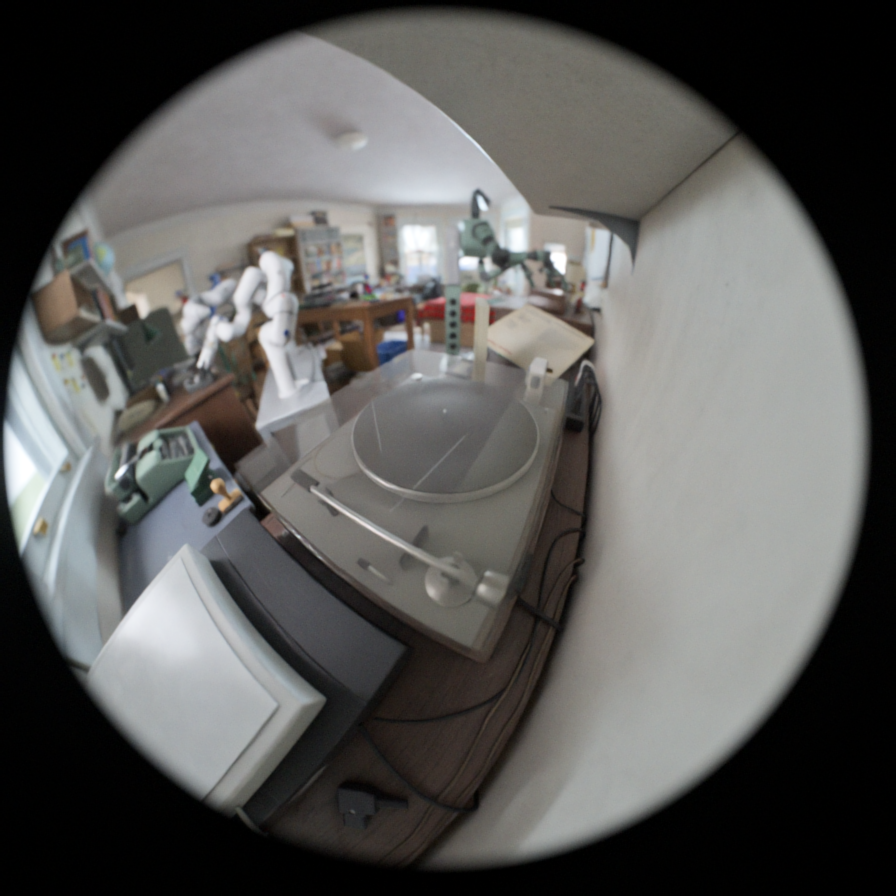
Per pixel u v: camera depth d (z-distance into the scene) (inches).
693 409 5.18
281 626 5.85
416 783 2.95
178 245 52.16
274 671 3.73
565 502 13.46
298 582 7.28
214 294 28.26
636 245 11.71
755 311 2.05
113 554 8.58
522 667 6.73
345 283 152.15
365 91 19.79
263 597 6.56
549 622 7.96
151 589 4.14
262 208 79.61
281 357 31.28
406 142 52.68
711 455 3.90
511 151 6.07
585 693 4.16
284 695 3.19
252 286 26.55
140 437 19.82
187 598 4.46
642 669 2.89
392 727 5.00
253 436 41.42
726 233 2.20
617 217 11.18
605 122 2.28
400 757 3.92
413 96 24.65
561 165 6.40
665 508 5.60
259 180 52.39
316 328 137.70
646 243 9.61
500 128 4.32
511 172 8.46
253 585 6.85
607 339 22.67
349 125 35.10
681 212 4.35
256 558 7.80
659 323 8.54
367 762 3.58
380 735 4.66
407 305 78.23
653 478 7.09
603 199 9.02
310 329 146.81
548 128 3.70
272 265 24.30
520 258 39.31
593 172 6.09
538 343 28.37
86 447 9.93
